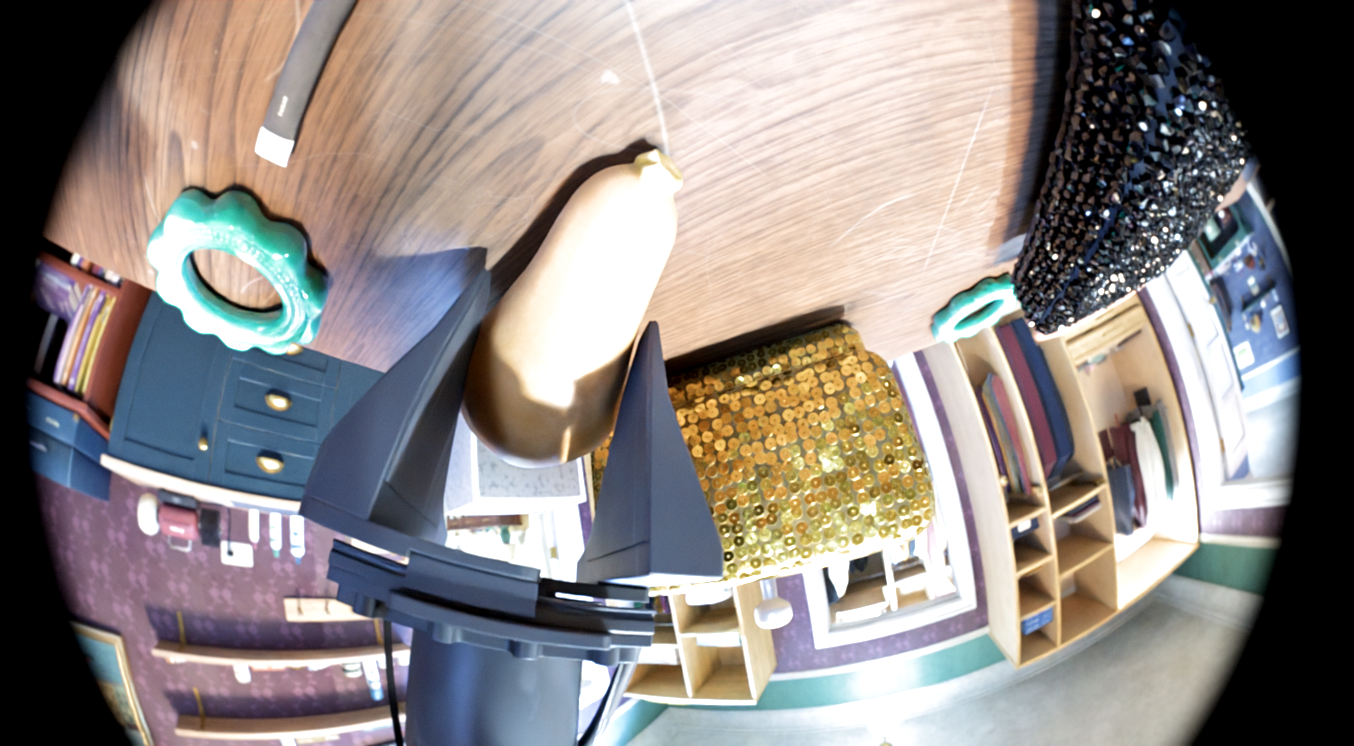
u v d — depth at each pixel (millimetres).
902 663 1633
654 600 2494
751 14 53
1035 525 1138
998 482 1286
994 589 1344
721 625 1982
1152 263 53
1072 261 78
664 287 152
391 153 66
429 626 61
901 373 2237
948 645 1491
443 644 67
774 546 154
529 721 63
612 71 65
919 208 119
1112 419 1168
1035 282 118
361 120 53
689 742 1882
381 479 62
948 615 1567
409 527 84
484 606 60
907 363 2152
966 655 1404
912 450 144
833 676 1841
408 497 78
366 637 931
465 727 55
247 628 488
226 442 506
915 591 2906
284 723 381
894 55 58
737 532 163
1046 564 1054
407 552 57
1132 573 670
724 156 94
